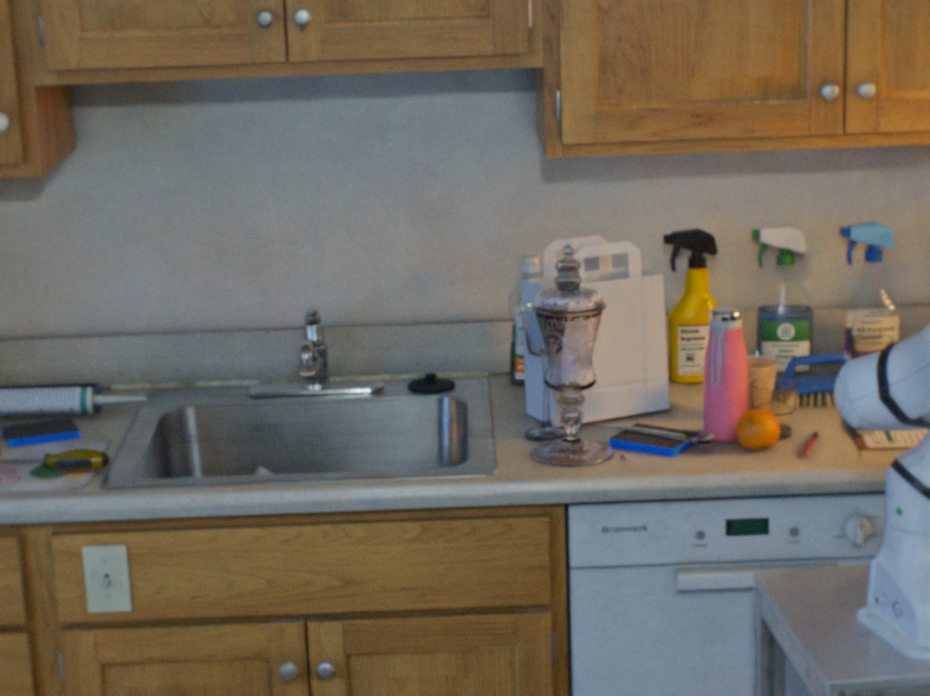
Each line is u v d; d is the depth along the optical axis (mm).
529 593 3065
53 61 3129
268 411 3471
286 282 3567
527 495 3002
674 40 3138
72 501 2997
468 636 3083
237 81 3466
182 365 3586
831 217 3552
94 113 3477
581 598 3087
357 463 3493
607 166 3519
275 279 3565
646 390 3309
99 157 3499
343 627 3075
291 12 3114
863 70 3155
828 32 3137
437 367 3595
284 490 3001
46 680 3112
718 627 3105
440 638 3083
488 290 3578
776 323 3471
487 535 3038
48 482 3071
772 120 3175
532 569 3054
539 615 3075
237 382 3593
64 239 3539
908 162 3527
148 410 3441
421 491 3000
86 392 3404
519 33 3129
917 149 3520
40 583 3067
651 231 3553
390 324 3585
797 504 3044
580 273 3224
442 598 3065
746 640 3112
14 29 3134
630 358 3286
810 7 3127
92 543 3030
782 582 2835
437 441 3486
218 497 2998
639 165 3520
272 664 3090
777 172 3527
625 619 3098
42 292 3565
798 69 3160
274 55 3132
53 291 3565
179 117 3482
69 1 3104
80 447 3243
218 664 3096
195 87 3468
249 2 3109
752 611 3098
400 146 3503
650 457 3099
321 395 3496
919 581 2601
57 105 3340
